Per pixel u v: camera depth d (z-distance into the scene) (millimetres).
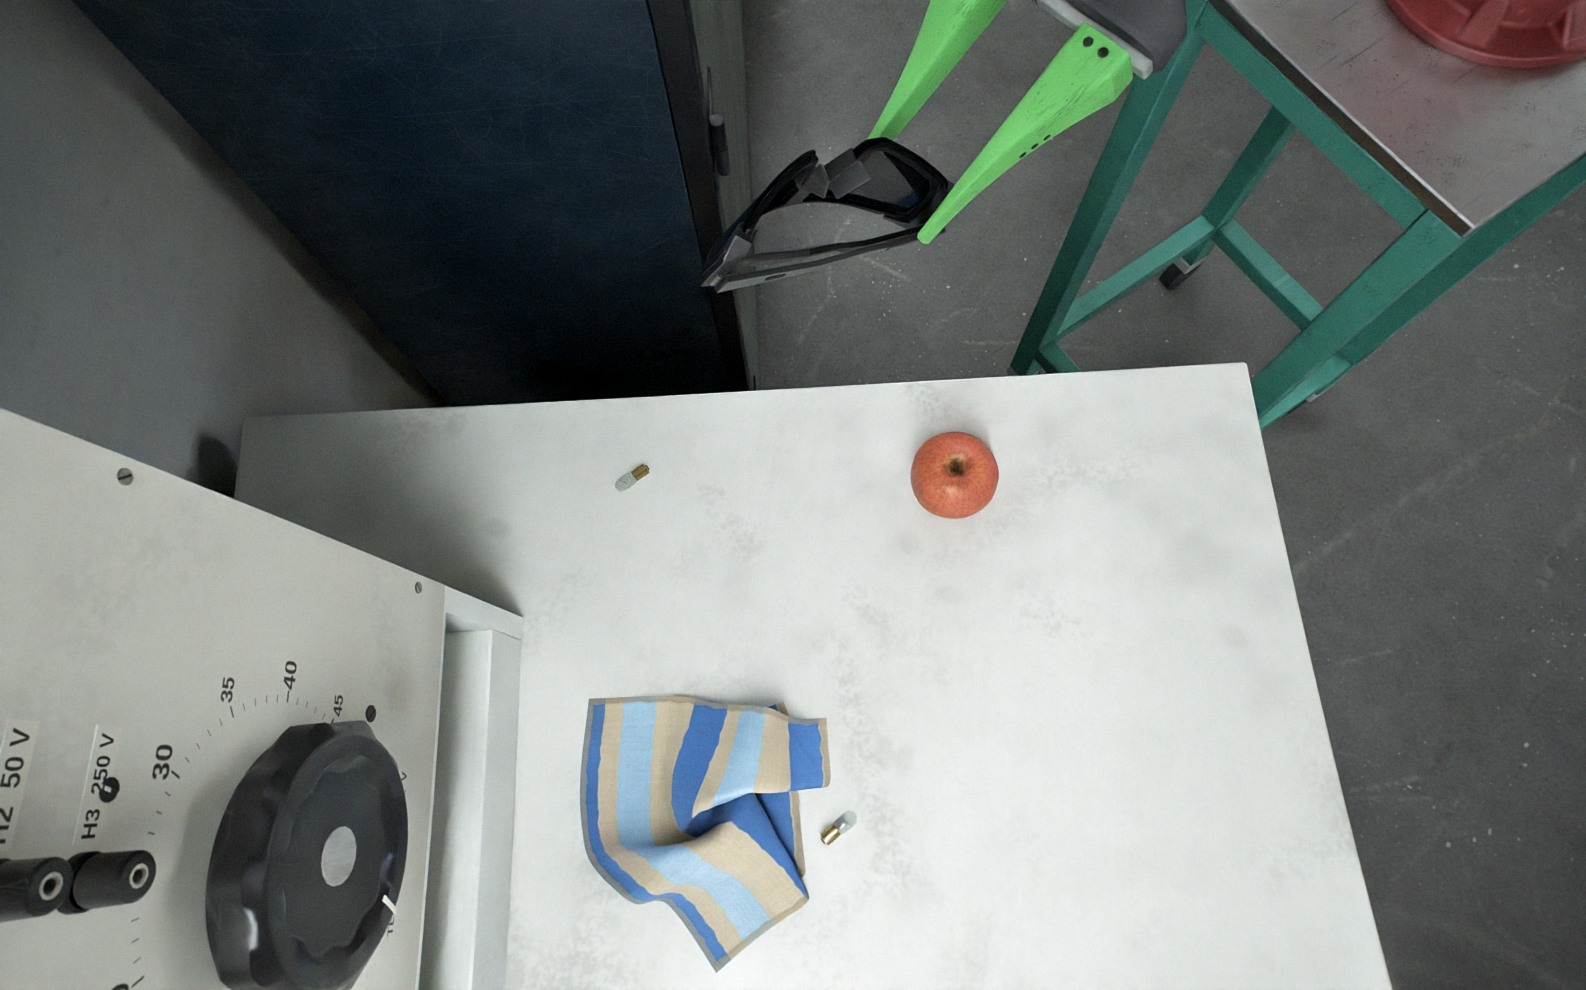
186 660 432
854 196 538
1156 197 1904
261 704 473
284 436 805
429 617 625
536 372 1211
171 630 426
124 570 406
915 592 762
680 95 768
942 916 695
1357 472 1737
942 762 725
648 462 796
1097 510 780
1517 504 1718
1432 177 845
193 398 813
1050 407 807
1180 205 1899
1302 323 1613
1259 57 908
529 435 804
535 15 690
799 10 2043
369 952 477
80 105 719
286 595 497
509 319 1084
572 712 738
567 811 717
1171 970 684
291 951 426
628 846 696
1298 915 694
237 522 469
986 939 690
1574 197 1889
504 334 1116
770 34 2026
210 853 438
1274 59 894
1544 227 1872
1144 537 774
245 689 464
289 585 499
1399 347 1806
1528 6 858
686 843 679
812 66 2002
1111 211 1242
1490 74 873
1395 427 1761
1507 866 1552
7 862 345
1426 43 883
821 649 750
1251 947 688
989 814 714
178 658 428
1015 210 1900
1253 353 1806
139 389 751
